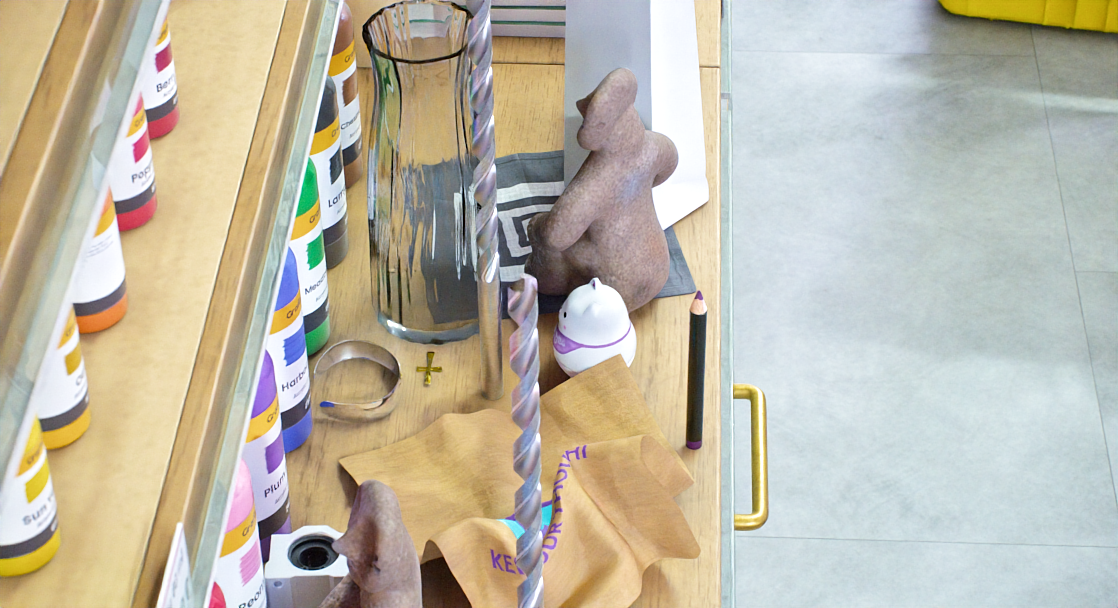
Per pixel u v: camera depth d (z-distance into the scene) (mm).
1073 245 2940
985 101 3179
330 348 1458
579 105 1433
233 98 1178
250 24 1229
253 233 1096
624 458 1288
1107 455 2652
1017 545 2547
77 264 739
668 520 1305
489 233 1367
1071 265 2910
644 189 1460
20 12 794
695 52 1510
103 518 953
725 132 1702
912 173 3059
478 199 1356
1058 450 2659
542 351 1475
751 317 2844
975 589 2499
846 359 2783
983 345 2798
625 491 1307
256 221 1103
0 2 799
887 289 2880
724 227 1617
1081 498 2600
